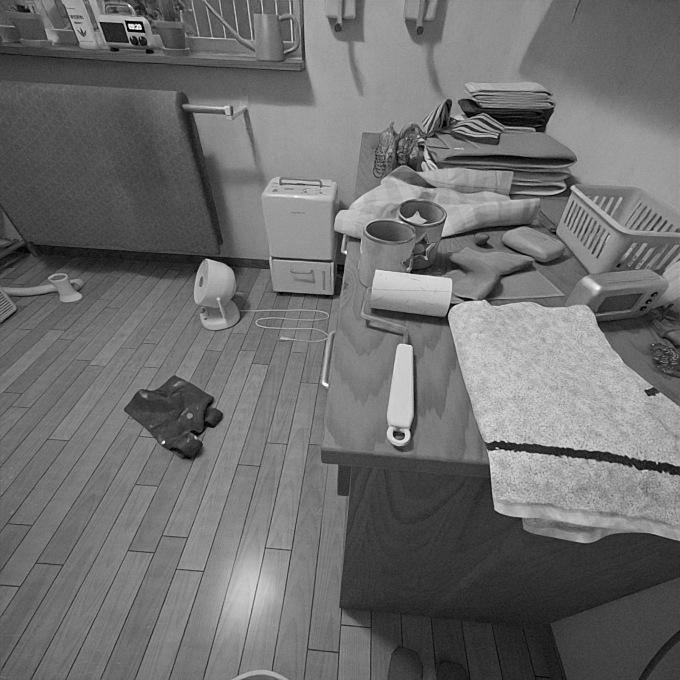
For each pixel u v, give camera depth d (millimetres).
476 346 378
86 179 1500
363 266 499
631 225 612
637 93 665
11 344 1519
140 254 2020
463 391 376
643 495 294
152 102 1288
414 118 1465
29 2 1284
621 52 718
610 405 328
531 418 318
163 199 1537
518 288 523
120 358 1474
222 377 1411
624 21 717
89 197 1560
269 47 1277
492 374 352
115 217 1596
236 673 785
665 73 607
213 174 1684
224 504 1047
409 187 705
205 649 812
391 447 325
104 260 2042
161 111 1298
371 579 661
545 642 818
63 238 1695
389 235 521
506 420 321
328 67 1370
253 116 1504
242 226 1859
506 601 693
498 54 1309
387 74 1371
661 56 619
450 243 627
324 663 799
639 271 449
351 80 1393
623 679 609
